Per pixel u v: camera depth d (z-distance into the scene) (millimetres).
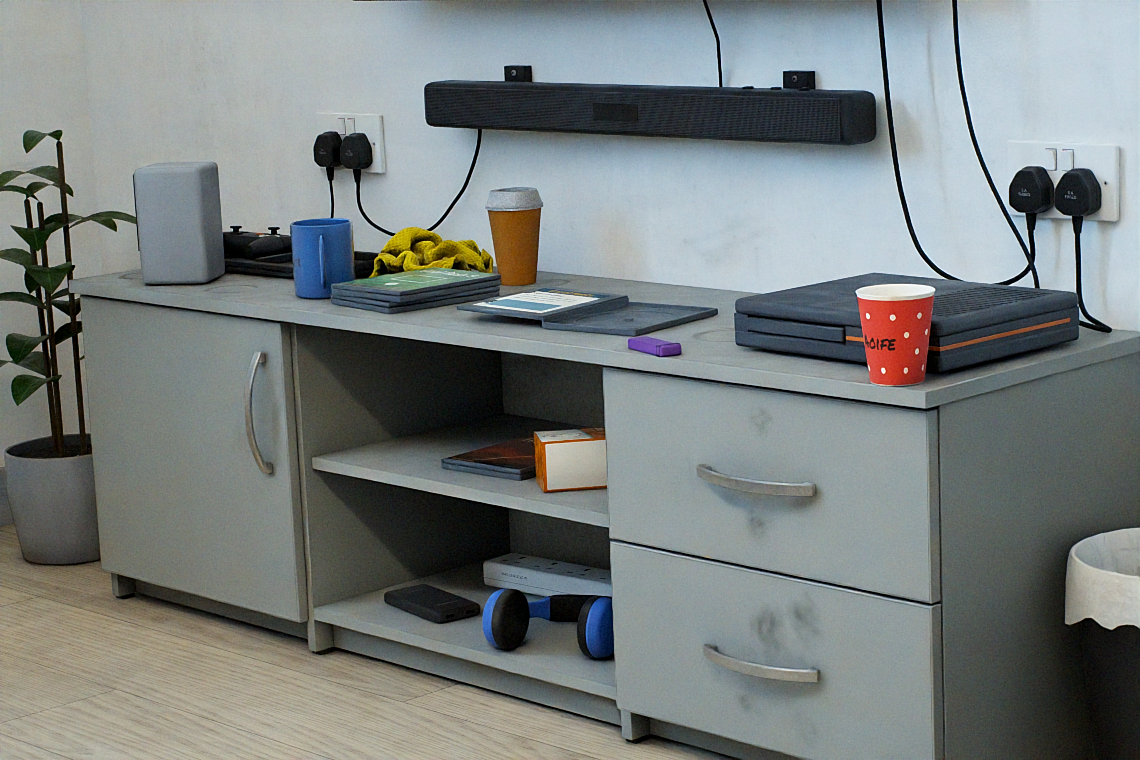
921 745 2584
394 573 3410
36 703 3179
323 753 2939
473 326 3003
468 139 3536
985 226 2925
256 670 3277
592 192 3377
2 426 4137
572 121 3275
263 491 3325
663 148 3271
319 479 3301
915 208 2993
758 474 2685
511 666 3050
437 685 3179
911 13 2952
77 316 4216
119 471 3561
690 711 2817
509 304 3040
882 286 2565
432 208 3614
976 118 2910
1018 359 2640
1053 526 2679
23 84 4099
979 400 2564
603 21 3312
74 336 3867
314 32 3741
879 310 2502
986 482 2586
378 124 3656
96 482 3608
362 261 3541
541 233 3461
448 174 3578
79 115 4180
